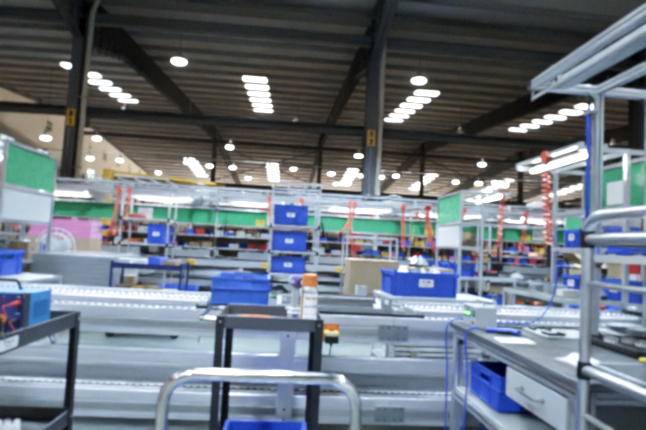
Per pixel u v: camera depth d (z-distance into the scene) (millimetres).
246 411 2477
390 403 2540
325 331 2482
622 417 1454
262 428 2185
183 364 2467
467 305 2332
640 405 1368
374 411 2528
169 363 2462
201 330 2491
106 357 2439
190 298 3093
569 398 1424
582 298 1228
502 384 2003
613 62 2086
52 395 2407
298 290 2165
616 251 2323
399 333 2561
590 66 2173
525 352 1729
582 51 2056
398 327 2559
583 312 1222
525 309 3471
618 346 1794
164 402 942
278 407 2453
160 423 939
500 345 1860
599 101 2523
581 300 1230
